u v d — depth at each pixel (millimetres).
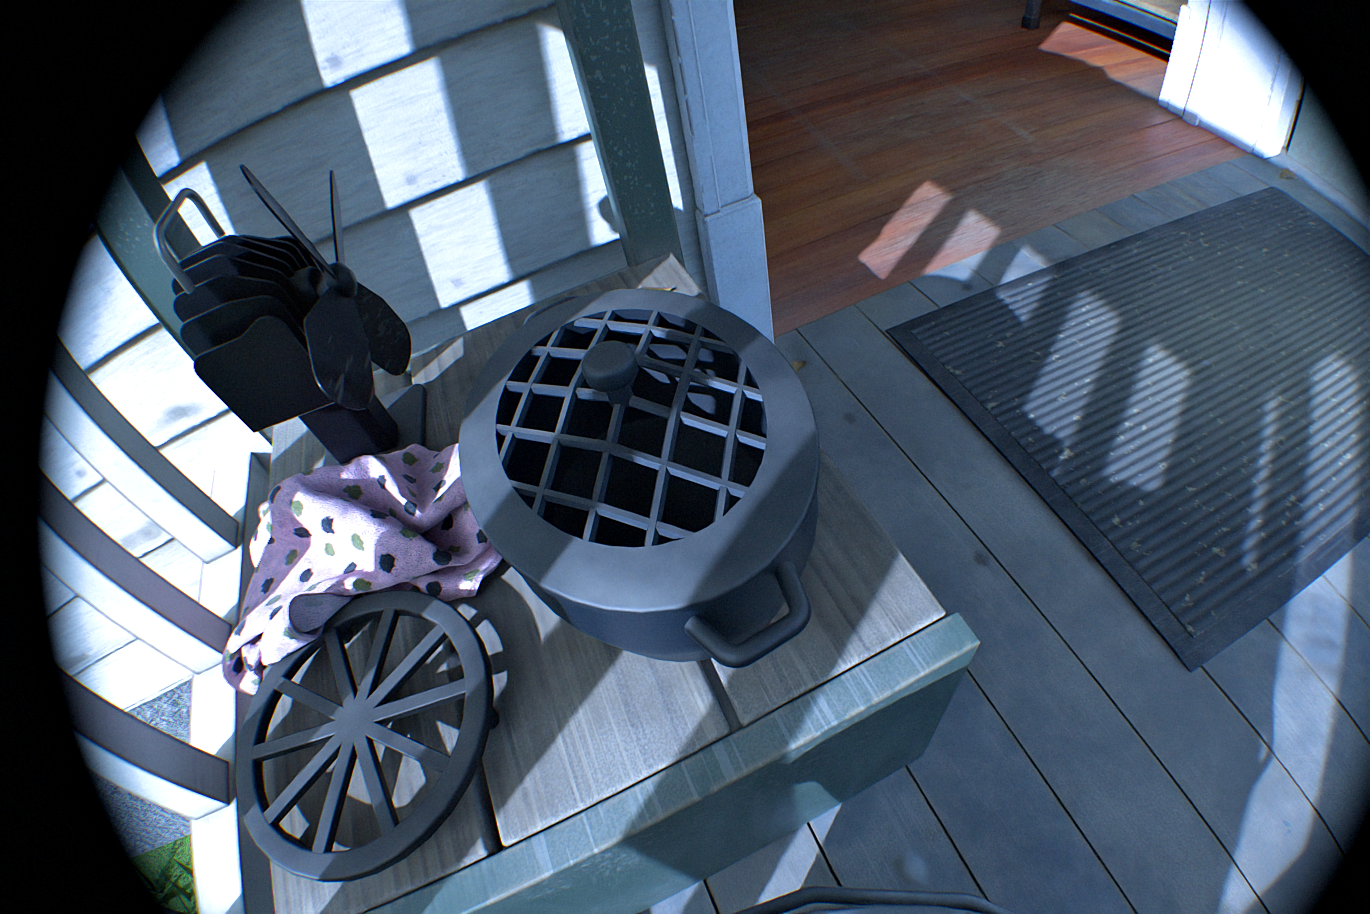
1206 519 553
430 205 498
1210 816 415
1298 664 467
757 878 439
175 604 390
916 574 325
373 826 279
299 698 304
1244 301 722
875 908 195
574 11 376
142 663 665
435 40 409
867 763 390
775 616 321
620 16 390
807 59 1371
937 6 1544
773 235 928
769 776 299
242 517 513
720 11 476
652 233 518
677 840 312
